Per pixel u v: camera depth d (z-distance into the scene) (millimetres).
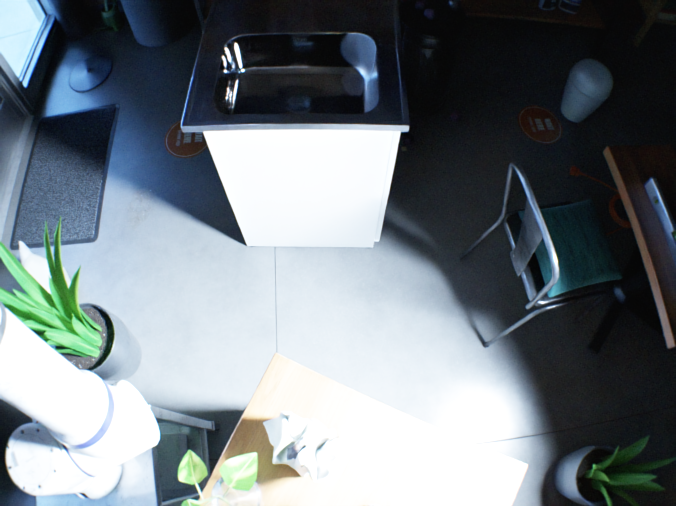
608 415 1860
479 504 934
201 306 2054
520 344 1989
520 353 1974
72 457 858
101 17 2793
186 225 2198
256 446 985
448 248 2154
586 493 1542
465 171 2305
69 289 1362
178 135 2388
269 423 995
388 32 1486
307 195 1726
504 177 2295
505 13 2417
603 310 2040
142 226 2197
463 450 979
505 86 2520
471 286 2088
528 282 1619
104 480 1027
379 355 1978
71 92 2535
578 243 1565
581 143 2385
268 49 1546
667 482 1728
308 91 1594
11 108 2304
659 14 2480
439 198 2249
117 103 2484
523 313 2040
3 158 2258
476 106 2460
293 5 1540
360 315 2041
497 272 2111
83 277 2101
